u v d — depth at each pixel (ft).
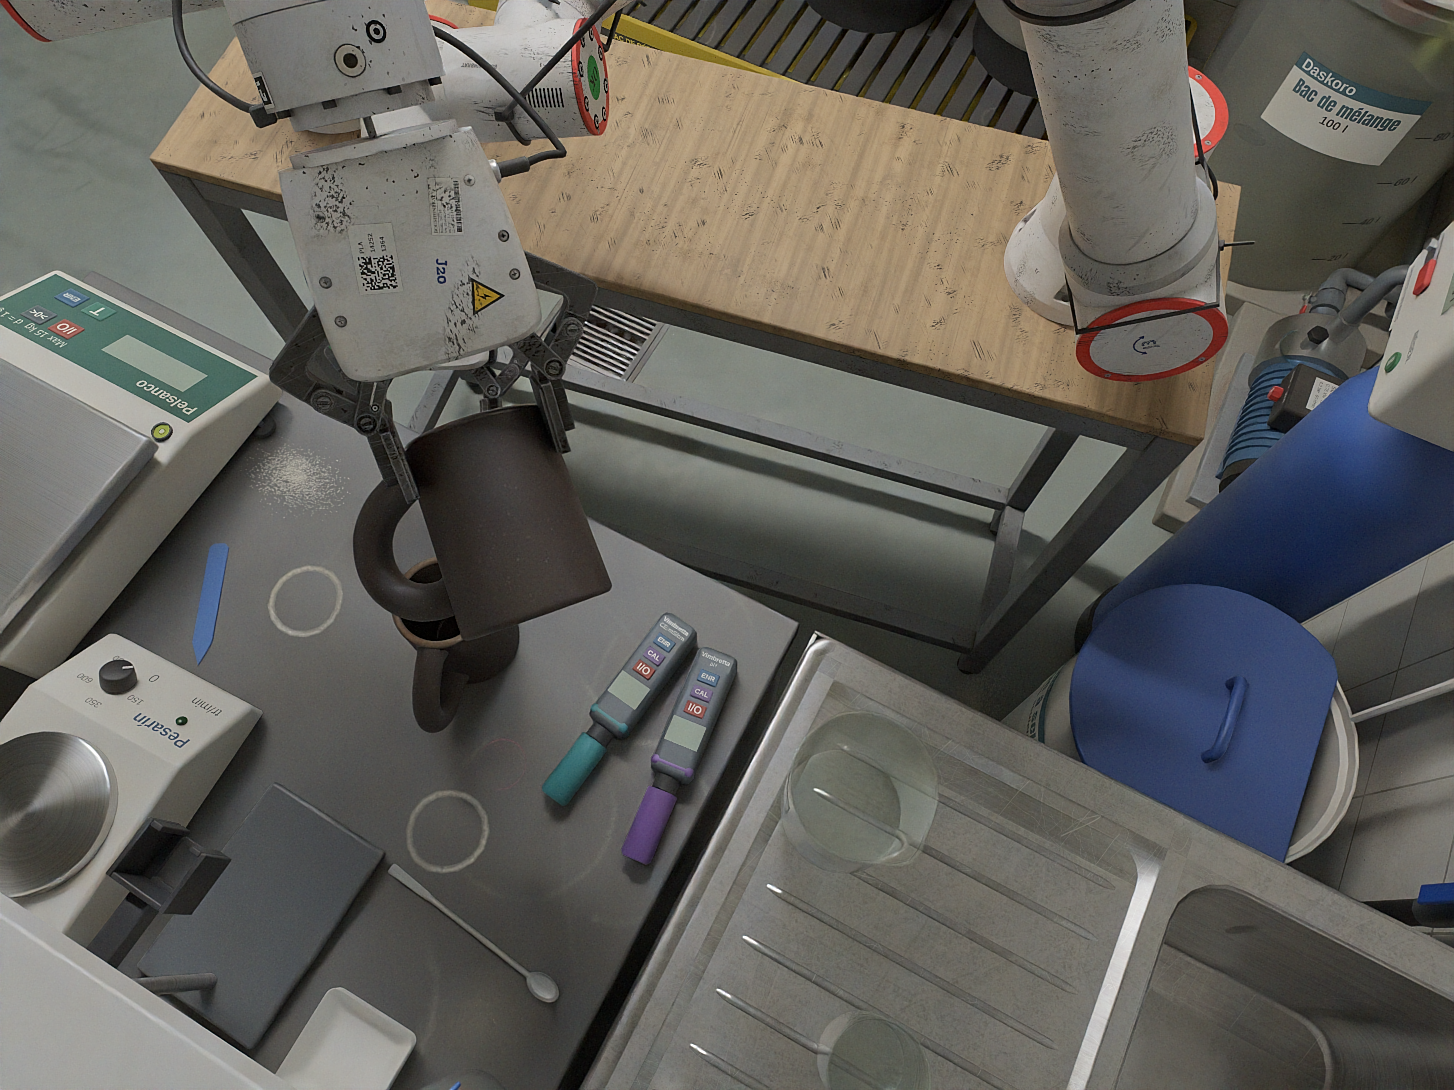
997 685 5.845
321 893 2.573
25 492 2.661
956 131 3.560
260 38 1.258
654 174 3.483
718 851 2.645
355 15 1.249
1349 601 5.342
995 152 3.521
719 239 3.371
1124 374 2.756
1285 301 6.681
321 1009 2.433
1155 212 2.240
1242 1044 3.293
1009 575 5.634
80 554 2.708
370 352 1.471
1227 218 3.403
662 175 3.481
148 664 2.726
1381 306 6.664
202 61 7.827
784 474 6.393
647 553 2.996
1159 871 2.629
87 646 2.883
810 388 6.646
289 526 3.032
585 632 2.898
